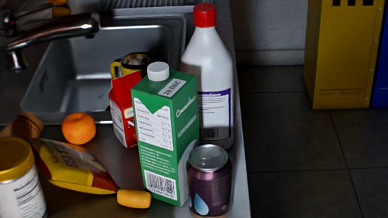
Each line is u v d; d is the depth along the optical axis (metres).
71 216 0.835
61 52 1.403
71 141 0.971
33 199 0.791
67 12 1.439
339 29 2.320
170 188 0.829
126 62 1.382
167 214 0.833
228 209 0.799
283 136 2.405
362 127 2.431
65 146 0.872
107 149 0.972
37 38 1.171
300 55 2.882
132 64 1.397
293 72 2.854
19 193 0.767
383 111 2.527
